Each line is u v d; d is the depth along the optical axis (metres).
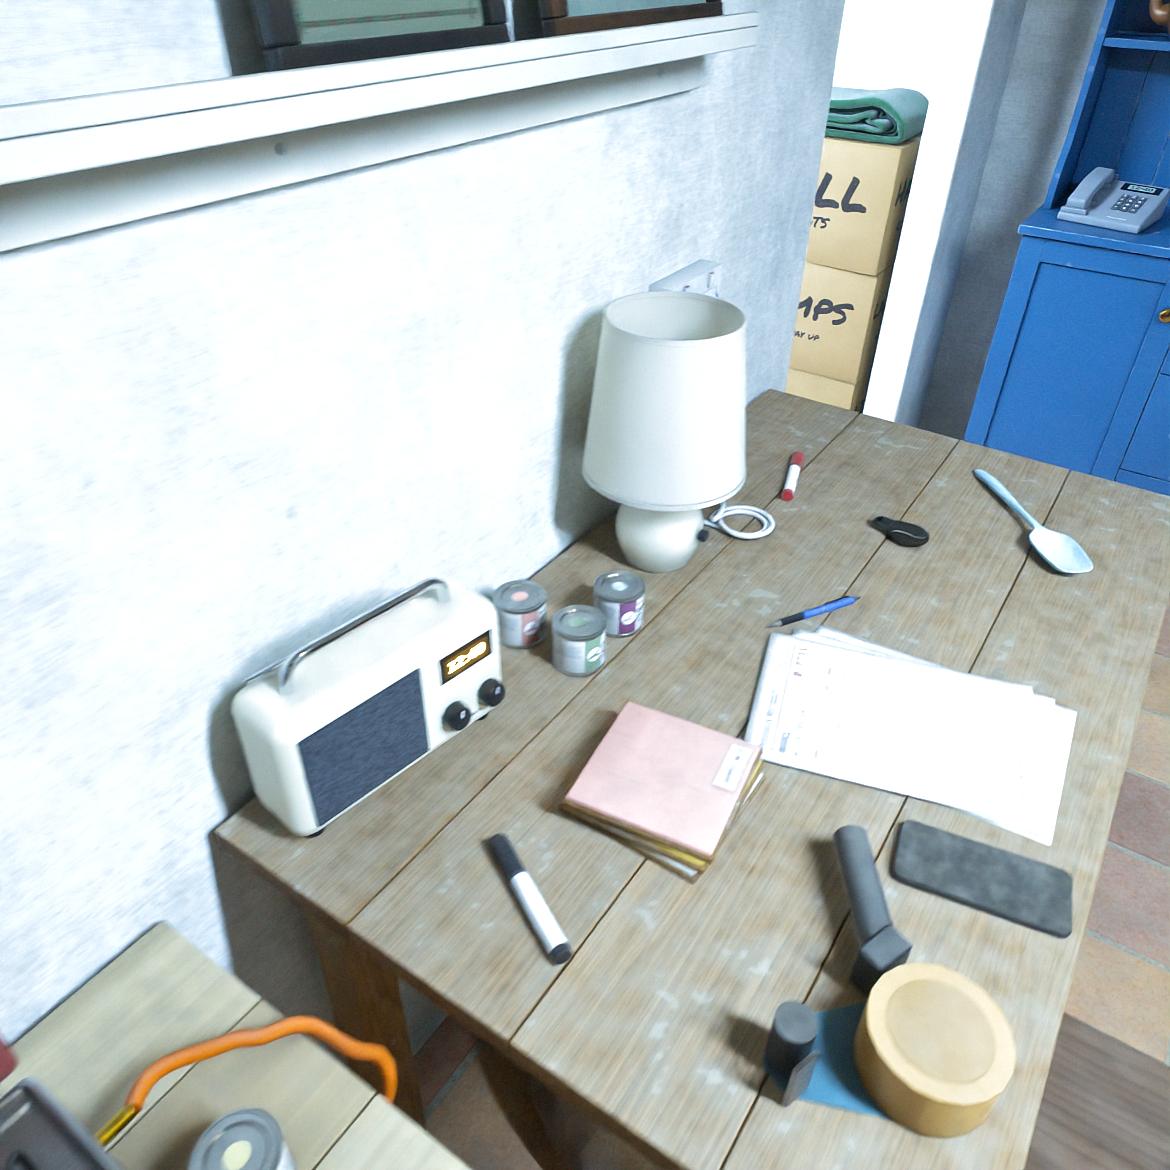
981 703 1.007
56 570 0.648
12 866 0.701
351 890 0.804
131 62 0.573
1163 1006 1.522
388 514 0.929
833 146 2.453
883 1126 0.655
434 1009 1.432
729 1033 0.707
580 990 0.734
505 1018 0.714
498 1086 1.397
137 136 0.509
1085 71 2.338
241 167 0.643
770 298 1.581
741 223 1.383
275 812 0.830
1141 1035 1.481
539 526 1.190
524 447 1.097
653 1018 0.716
